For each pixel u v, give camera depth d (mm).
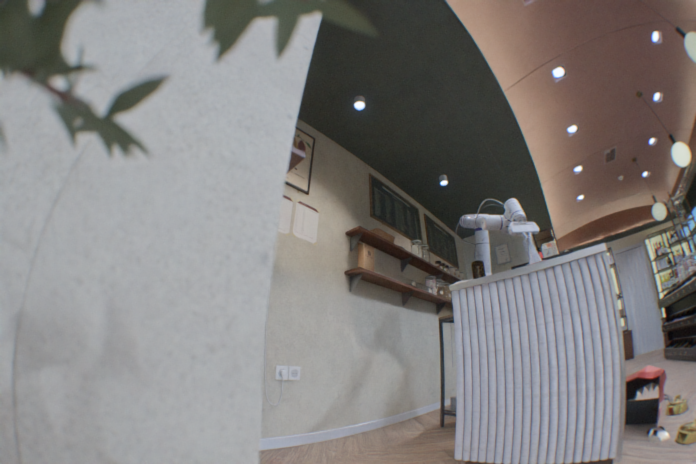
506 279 971
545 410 686
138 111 224
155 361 193
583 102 2029
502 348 907
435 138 2294
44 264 138
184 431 188
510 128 2014
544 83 1965
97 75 185
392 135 2315
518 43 1634
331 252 2019
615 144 2417
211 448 199
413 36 1386
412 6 1173
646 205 3296
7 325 100
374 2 1178
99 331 164
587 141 2558
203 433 200
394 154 2555
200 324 233
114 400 155
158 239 223
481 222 1612
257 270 293
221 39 103
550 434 634
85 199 175
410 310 2566
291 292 1679
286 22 111
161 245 224
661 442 338
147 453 157
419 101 1922
